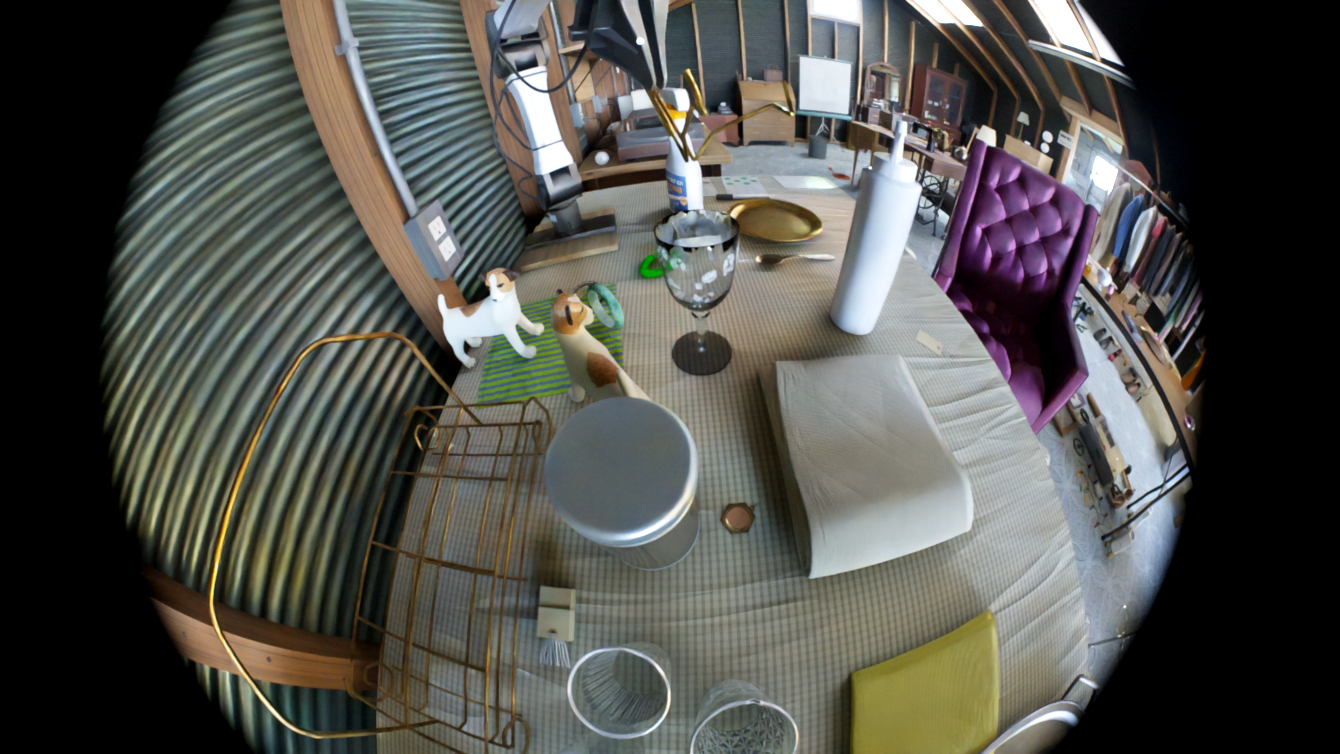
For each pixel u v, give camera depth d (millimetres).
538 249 623
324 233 297
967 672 103
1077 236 522
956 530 187
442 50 449
